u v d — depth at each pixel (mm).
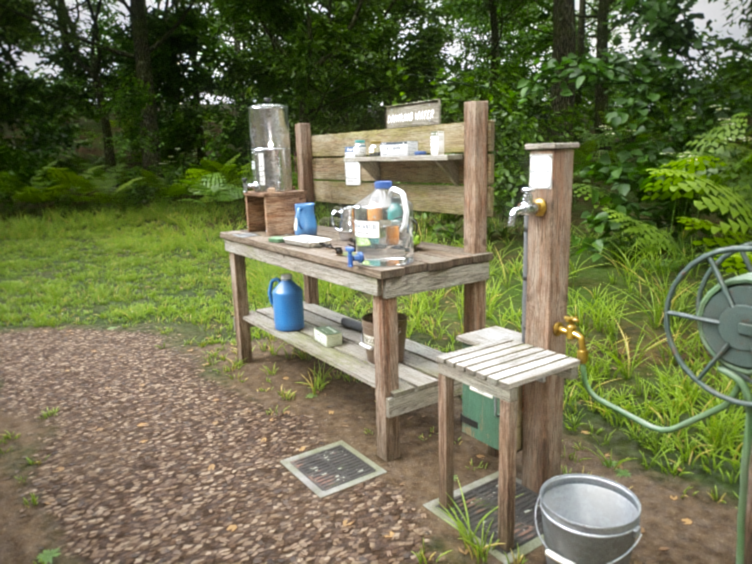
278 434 2687
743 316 1387
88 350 3977
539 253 1998
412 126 2855
